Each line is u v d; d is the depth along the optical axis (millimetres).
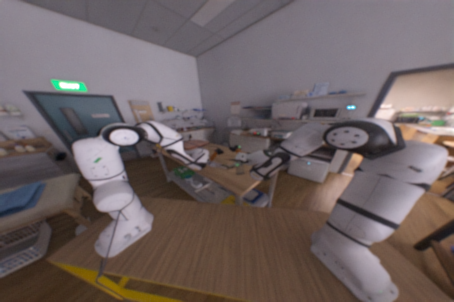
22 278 873
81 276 549
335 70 1712
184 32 2337
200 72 3484
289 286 378
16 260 965
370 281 349
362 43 1477
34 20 1708
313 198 1578
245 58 2483
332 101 1855
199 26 2187
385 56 1407
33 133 1892
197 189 1571
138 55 2566
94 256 474
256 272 413
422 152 235
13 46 1667
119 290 729
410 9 1213
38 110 1955
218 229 569
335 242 413
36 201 907
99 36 2138
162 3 1711
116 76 2442
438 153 228
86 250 496
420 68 1292
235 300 743
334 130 287
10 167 1638
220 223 599
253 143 2482
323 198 1573
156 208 706
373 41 1422
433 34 1186
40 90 1913
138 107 2841
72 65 2043
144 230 570
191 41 2637
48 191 1029
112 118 2665
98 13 1847
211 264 439
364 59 1512
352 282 376
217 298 753
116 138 361
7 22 1592
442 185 1762
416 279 386
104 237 494
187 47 2873
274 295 361
